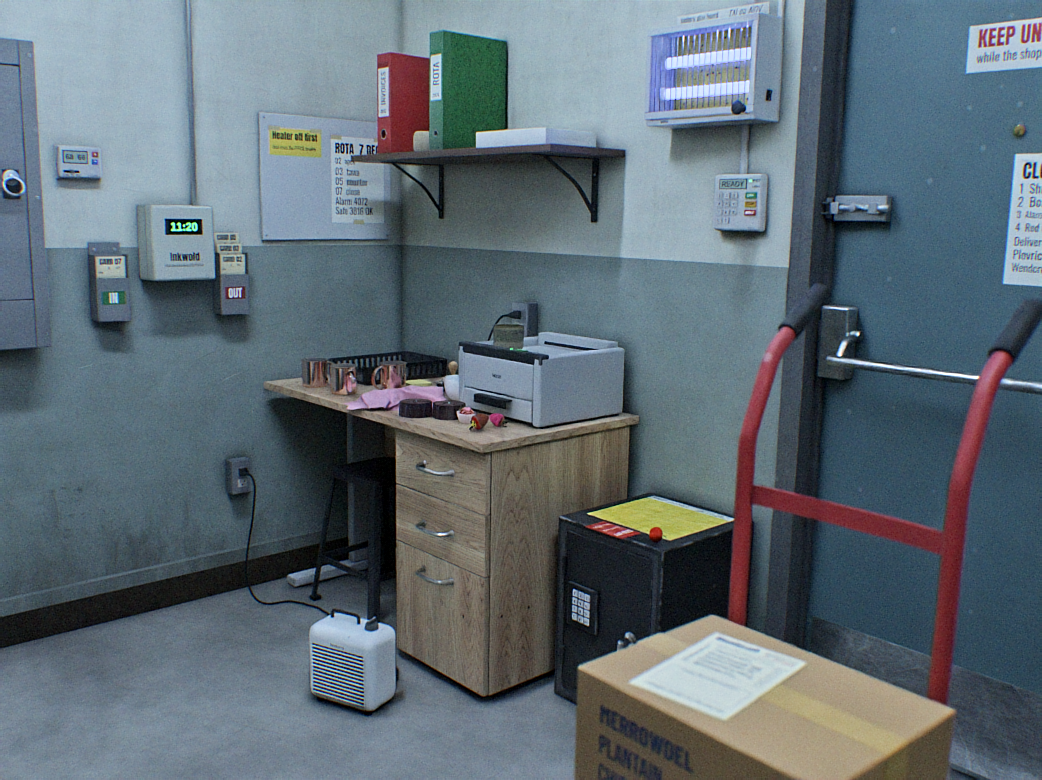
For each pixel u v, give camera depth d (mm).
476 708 2664
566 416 2759
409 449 2801
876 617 2484
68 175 2868
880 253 2375
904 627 2429
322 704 2668
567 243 3068
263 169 3293
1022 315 1236
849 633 2545
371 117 3559
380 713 2627
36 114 2707
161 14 3009
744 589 1441
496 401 2773
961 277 2234
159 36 3015
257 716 2596
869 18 2331
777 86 2437
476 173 3358
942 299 2273
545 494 2712
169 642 3029
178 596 3317
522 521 2667
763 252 2540
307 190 3413
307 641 3060
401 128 3226
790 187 2461
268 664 2898
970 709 2321
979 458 2247
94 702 2647
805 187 2416
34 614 3010
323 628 2637
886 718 1169
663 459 2867
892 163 2328
